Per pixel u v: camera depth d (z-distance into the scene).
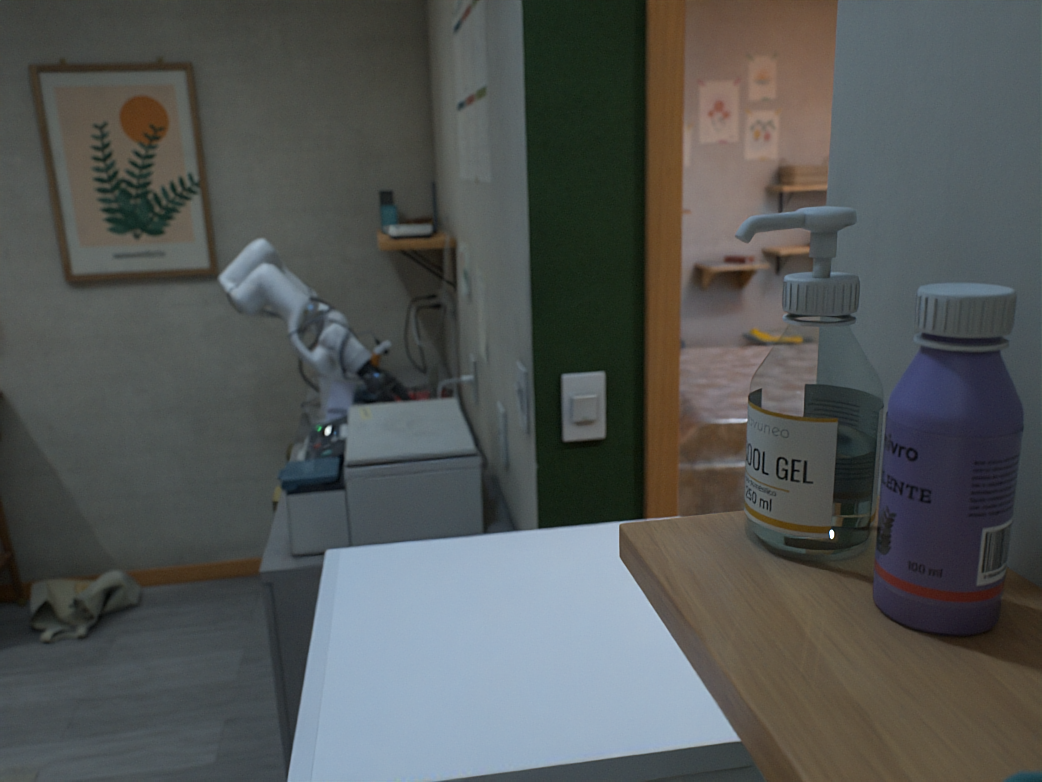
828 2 4.266
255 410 3.124
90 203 2.844
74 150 2.796
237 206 2.940
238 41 2.814
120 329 2.971
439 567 0.972
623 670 0.762
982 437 0.272
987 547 0.282
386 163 2.992
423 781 0.632
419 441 1.690
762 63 4.281
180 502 3.159
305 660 1.634
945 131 0.361
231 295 2.227
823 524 0.343
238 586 3.186
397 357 3.169
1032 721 0.247
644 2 1.282
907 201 0.390
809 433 0.335
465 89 1.988
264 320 3.050
